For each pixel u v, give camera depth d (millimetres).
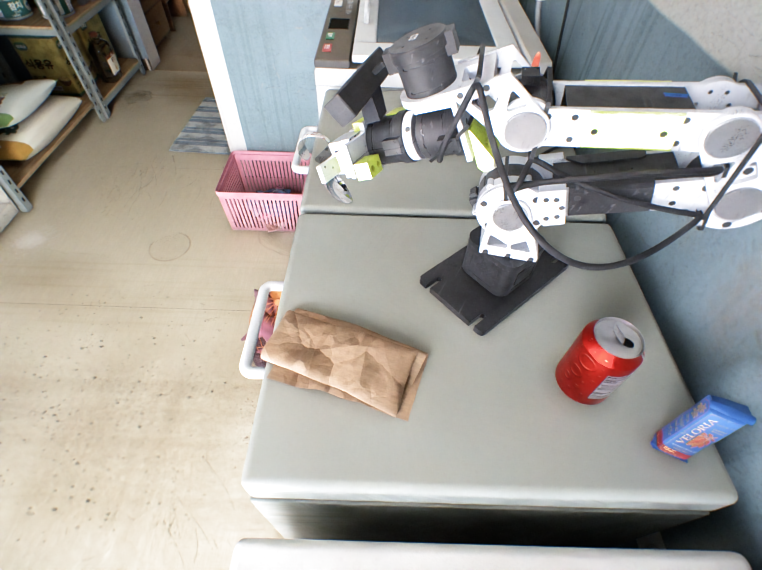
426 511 517
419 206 747
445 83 430
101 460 1291
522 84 435
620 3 840
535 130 424
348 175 515
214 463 1294
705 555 445
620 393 528
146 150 2337
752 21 534
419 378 533
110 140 2392
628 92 426
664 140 407
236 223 1918
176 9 3564
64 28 2162
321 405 509
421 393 522
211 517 1200
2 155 1974
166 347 1548
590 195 470
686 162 472
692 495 455
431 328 583
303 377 530
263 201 1936
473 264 613
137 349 1540
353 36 1121
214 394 1437
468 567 432
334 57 1026
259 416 499
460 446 482
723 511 555
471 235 595
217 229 1950
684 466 473
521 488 455
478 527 589
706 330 594
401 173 808
